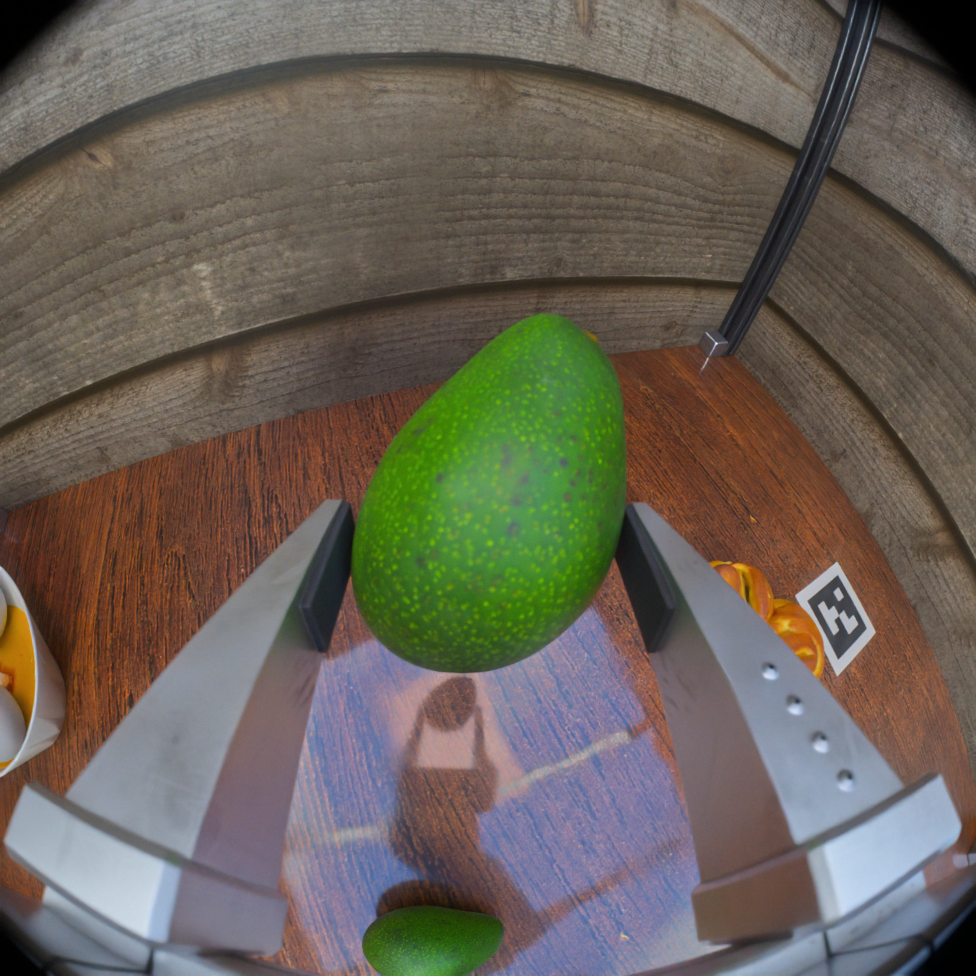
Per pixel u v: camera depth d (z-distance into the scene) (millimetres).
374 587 77
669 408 465
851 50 148
